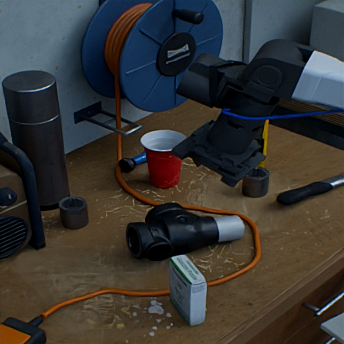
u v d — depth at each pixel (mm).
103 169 1531
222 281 1234
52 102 1279
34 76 1286
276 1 1834
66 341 1140
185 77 1012
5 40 1328
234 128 1036
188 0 1400
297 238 1330
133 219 1390
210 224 1279
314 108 1821
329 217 1378
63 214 1351
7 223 1242
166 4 1364
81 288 1238
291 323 1338
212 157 1060
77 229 1369
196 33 1463
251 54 1869
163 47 1407
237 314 1178
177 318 1175
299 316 1348
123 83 1388
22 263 1294
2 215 1230
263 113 1015
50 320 1178
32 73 1296
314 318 1408
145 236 1234
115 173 1518
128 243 1287
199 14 1352
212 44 1515
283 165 1526
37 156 1333
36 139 1308
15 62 1369
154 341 1135
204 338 1137
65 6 1385
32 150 1324
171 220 1262
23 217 1263
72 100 1518
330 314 1460
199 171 1516
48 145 1324
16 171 1230
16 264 1292
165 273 1263
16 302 1214
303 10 1936
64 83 1480
